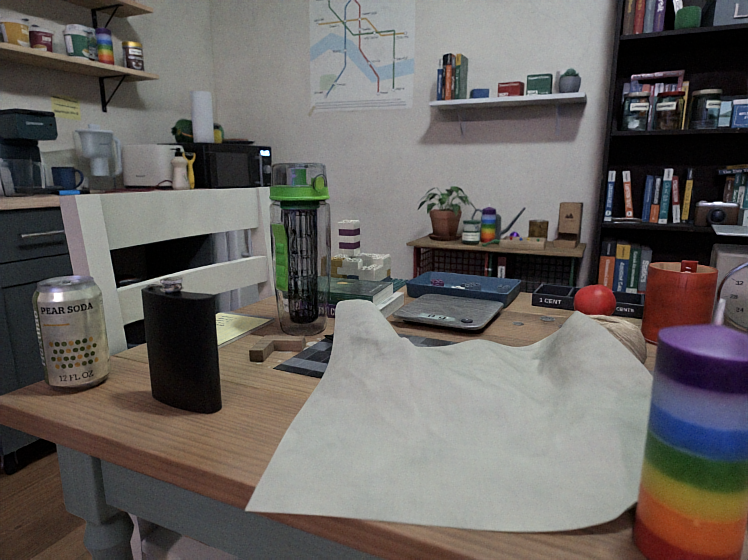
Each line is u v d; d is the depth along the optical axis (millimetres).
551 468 414
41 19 2004
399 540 346
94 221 664
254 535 472
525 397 508
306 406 522
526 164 2252
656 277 699
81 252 656
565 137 2163
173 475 436
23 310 1566
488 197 2352
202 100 2297
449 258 2492
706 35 1670
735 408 275
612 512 355
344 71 2533
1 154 1700
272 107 2755
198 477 422
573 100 2041
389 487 391
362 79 2500
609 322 600
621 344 536
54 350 541
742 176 1798
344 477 404
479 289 1004
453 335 754
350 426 481
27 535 1375
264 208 984
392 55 2412
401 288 1052
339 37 2508
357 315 625
